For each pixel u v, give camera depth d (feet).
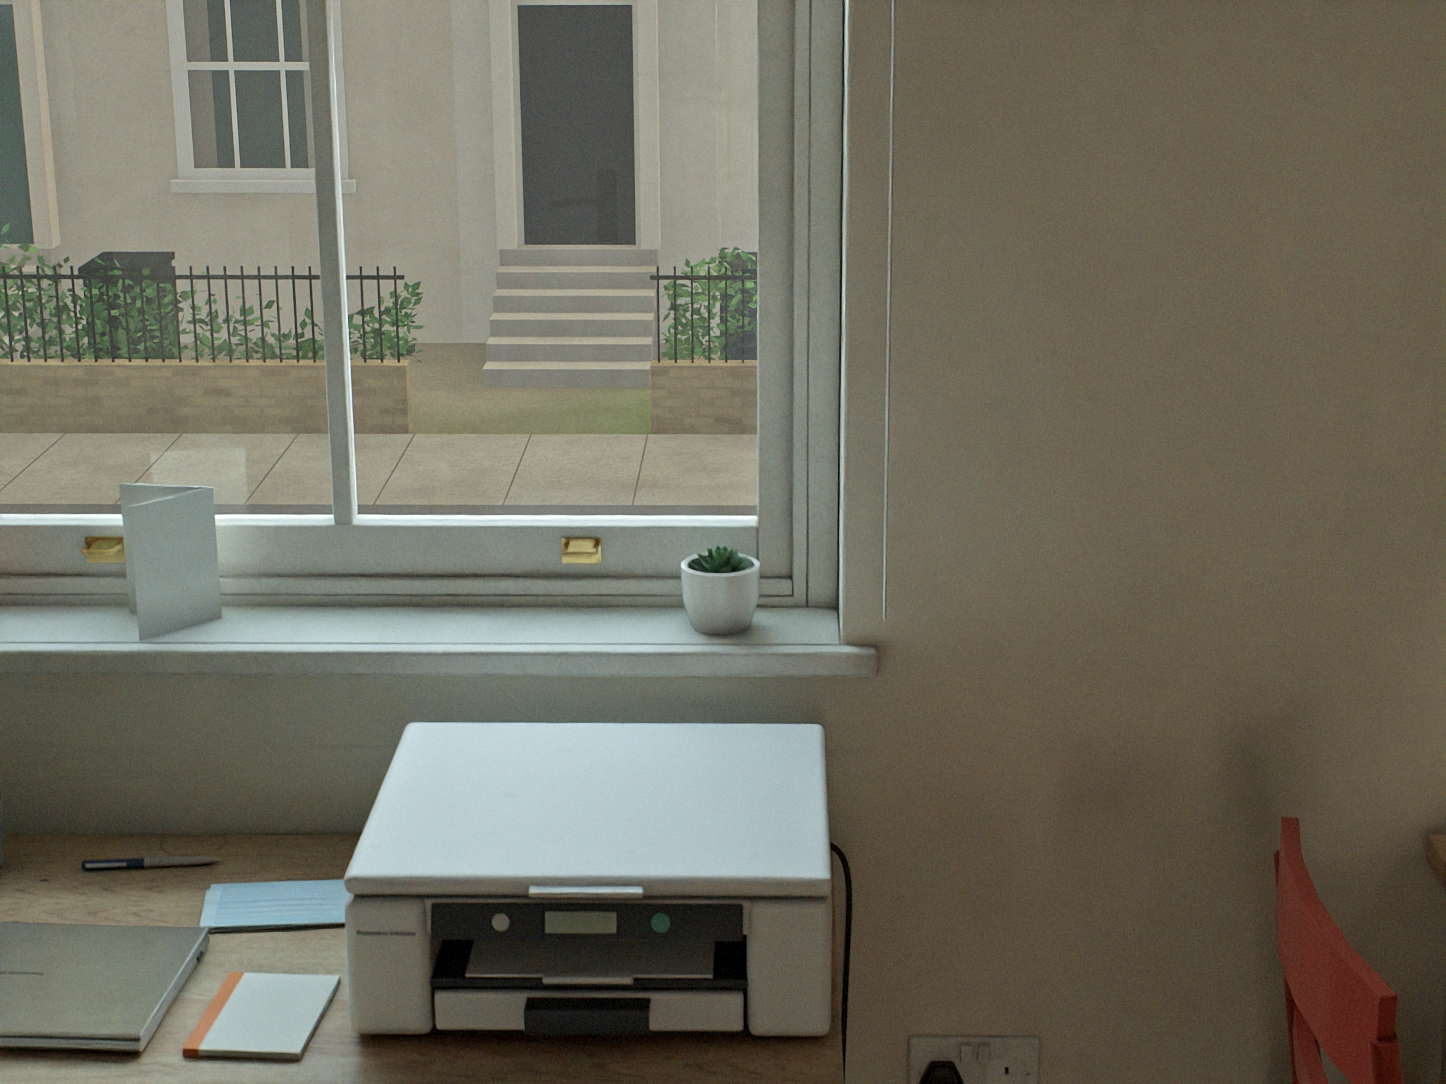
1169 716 8.526
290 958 7.708
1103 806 8.628
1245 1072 8.916
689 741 8.044
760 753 7.939
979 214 8.036
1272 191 7.995
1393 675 8.466
